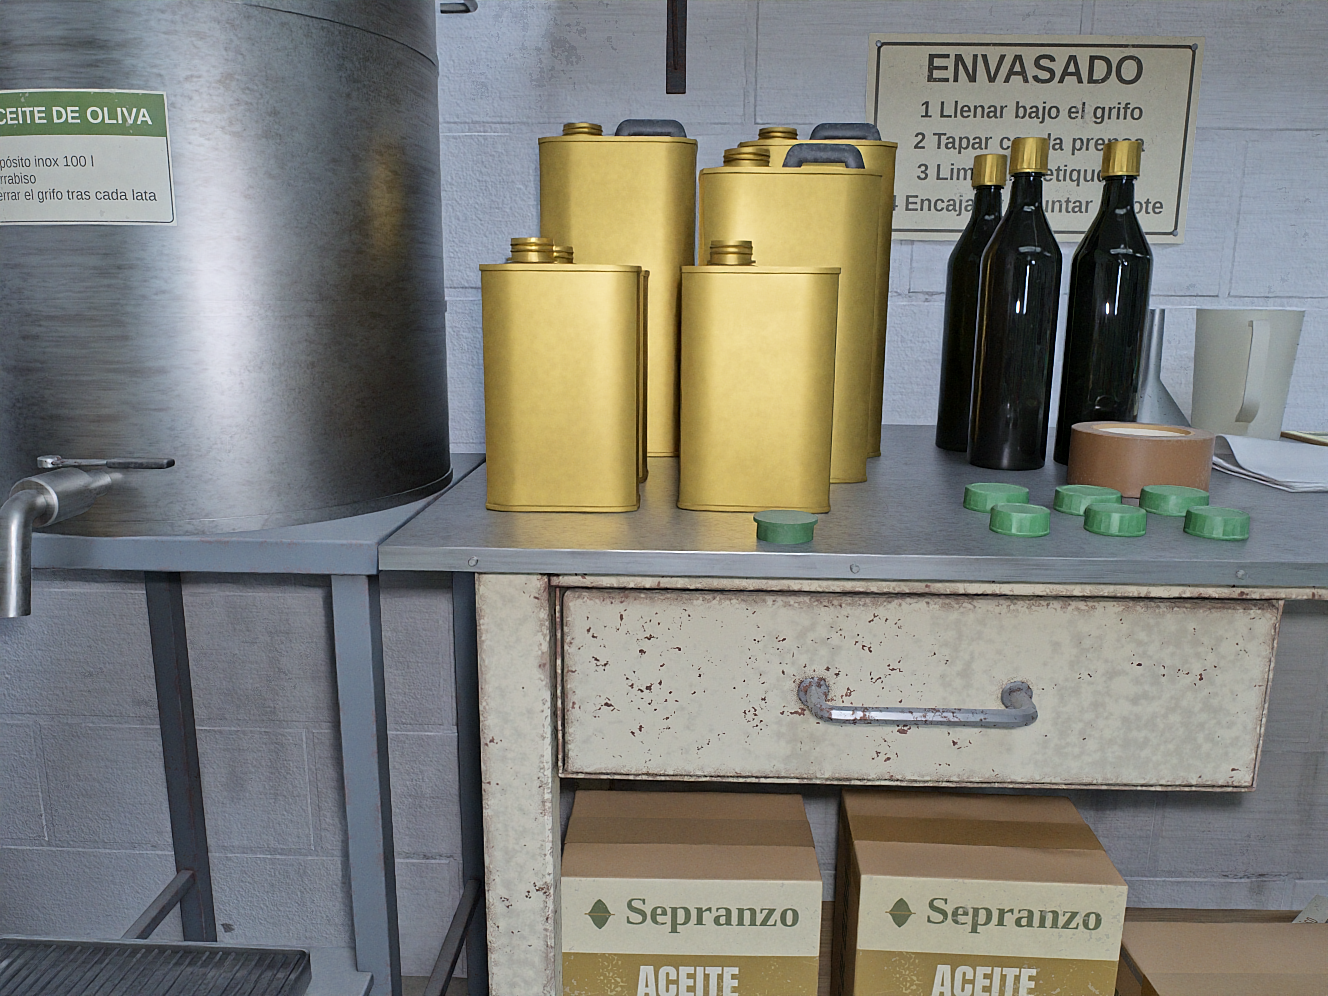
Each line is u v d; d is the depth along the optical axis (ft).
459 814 4.566
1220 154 3.868
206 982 2.865
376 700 2.773
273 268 2.629
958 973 2.848
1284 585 2.138
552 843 2.323
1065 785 2.276
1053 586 2.155
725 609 2.186
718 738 2.250
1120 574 1.986
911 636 2.185
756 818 3.104
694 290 2.287
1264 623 2.154
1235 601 2.177
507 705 2.235
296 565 2.630
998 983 2.846
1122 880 2.781
